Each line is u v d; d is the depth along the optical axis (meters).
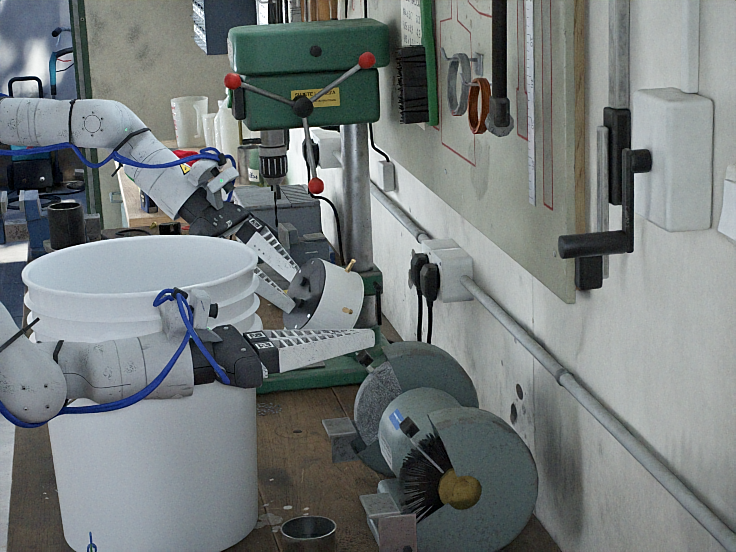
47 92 8.969
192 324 1.658
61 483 1.989
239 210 2.244
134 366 1.652
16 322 6.271
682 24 1.391
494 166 1.998
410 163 2.505
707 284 1.418
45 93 8.968
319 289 2.114
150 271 2.134
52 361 1.640
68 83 8.980
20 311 6.427
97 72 5.058
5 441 4.951
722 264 1.380
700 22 1.381
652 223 1.542
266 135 2.551
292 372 2.589
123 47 5.054
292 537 1.842
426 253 2.375
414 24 2.373
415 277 2.356
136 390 1.660
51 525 2.093
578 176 1.734
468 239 2.292
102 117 2.172
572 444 1.872
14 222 3.605
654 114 1.389
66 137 2.198
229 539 1.994
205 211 2.177
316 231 3.373
